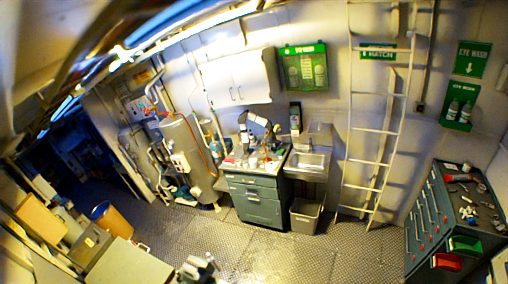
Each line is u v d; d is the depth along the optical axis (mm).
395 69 798
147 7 325
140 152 2650
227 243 2352
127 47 635
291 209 1992
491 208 579
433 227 929
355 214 1941
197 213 2887
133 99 2174
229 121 1954
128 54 962
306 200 1976
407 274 1204
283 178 1745
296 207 2131
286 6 866
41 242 1648
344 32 821
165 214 3128
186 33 1061
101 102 2285
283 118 1613
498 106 443
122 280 1291
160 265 1276
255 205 2038
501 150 543
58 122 3227
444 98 690
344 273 1625
